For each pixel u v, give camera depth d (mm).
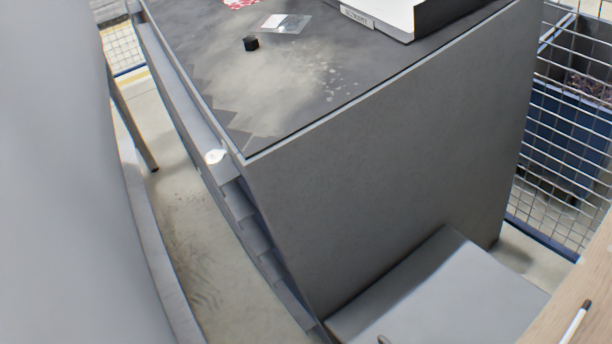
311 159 468
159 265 946
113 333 251
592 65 1613
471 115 725
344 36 649
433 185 711
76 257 287
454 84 646
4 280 144
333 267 574
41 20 550
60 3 762
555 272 1047
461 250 731
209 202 1454
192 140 511
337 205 530
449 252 731
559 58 1545
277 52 617
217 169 459
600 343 263
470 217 921
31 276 182
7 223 192
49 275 211
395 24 663
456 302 619
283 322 980
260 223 534
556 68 1555
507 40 738
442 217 796
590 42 1590
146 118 1979
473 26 646
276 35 671
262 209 436
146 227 1078
